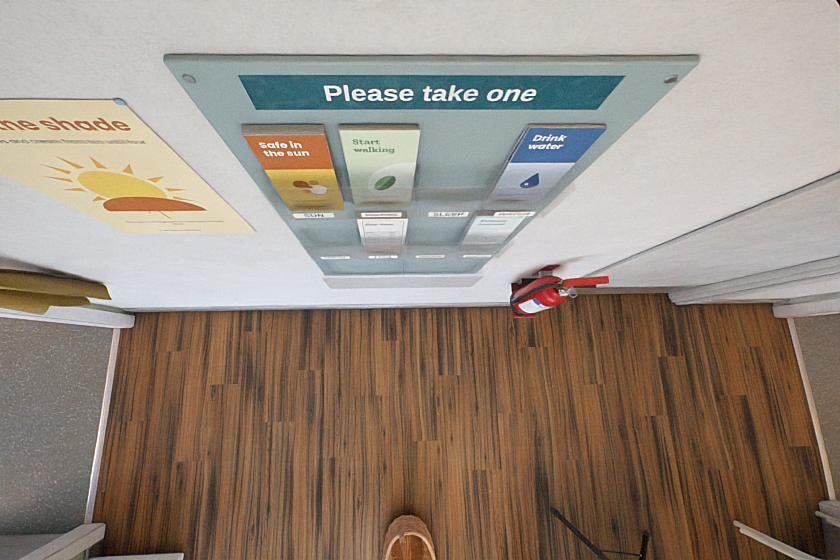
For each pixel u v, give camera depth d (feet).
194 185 1.899
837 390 6.522
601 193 2.102
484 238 2.623
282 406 6.231
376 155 1.545
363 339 6.502
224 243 2.878
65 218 2.314
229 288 4.696
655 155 1.706
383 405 6.275
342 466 6.056
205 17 0.976
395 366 6.417
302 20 0.989
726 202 2.264
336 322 6.553
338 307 6.426
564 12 0.982
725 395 6.453
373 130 1.380
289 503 5.920
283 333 6.489
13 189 1.919
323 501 5.939
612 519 5.991
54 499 5.856
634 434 6.276
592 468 6.145
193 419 6.152
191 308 6.215
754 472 6.200
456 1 0.944
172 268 3.619
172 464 6.000
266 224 2.492
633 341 6.612
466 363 6.458
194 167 1.732
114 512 5.836
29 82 1.193
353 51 1.092
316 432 6.157
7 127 1.408
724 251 4.018
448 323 6.598
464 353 6.493
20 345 6.339
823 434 6.358
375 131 1.386
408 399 6.306
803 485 6.176
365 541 5.833
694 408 6.393
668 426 6.318
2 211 2.191
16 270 3.263
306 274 4.004
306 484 5.985
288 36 1.037
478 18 0.993
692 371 6.526
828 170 1.882
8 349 6.321
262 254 3.204
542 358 6.508
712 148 1.658
